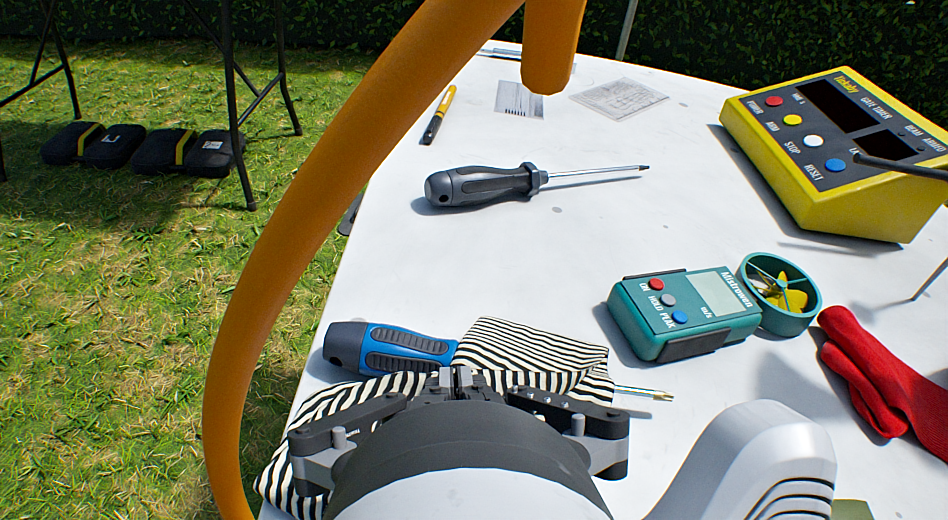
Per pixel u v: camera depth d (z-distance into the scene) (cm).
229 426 6.0
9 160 169.3
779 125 56.4
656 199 50.3
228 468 6.7
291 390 115.0
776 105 59.0
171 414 105.5
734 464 8.7
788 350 36.8
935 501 27.6
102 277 131.0
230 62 133.3
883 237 49.1
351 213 163.7
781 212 52.0
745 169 58.2
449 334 35.0
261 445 103.9
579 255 42.5
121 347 116.4
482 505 8.7
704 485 9.2
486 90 64.7
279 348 123.2
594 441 18.4
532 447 11.7
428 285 38.2
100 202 156.1
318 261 145.3
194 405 108.4
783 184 51.7
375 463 11.7
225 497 7.2
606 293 39.5
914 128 47.3
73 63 239.2
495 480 9.7
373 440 13.4
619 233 45.4
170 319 125.1
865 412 31.6
